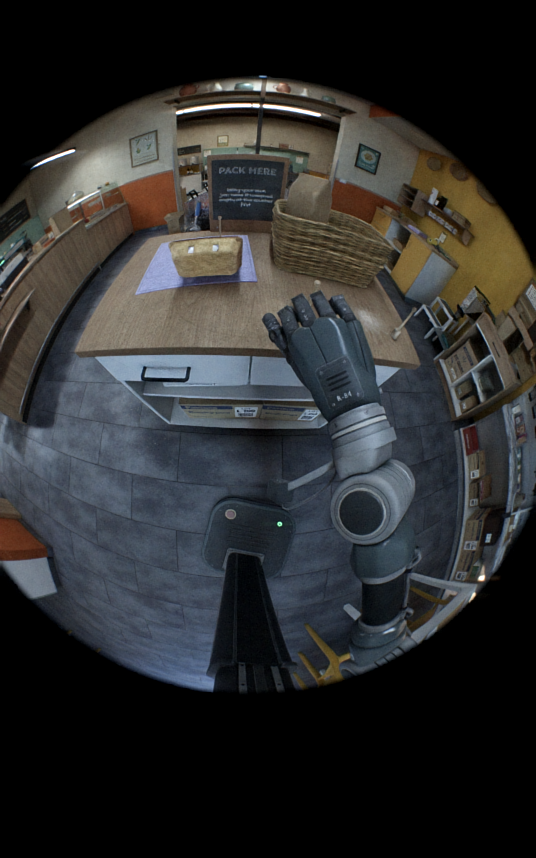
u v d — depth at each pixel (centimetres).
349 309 17.3
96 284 178.6
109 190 144.5
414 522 86.2
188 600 64.3
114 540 77.0
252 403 88.0
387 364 40.1
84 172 81.1
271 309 42.0
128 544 77.8
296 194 34.4
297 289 45.9
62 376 122.6
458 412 114.8
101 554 69.2
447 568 50.9
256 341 37.9
